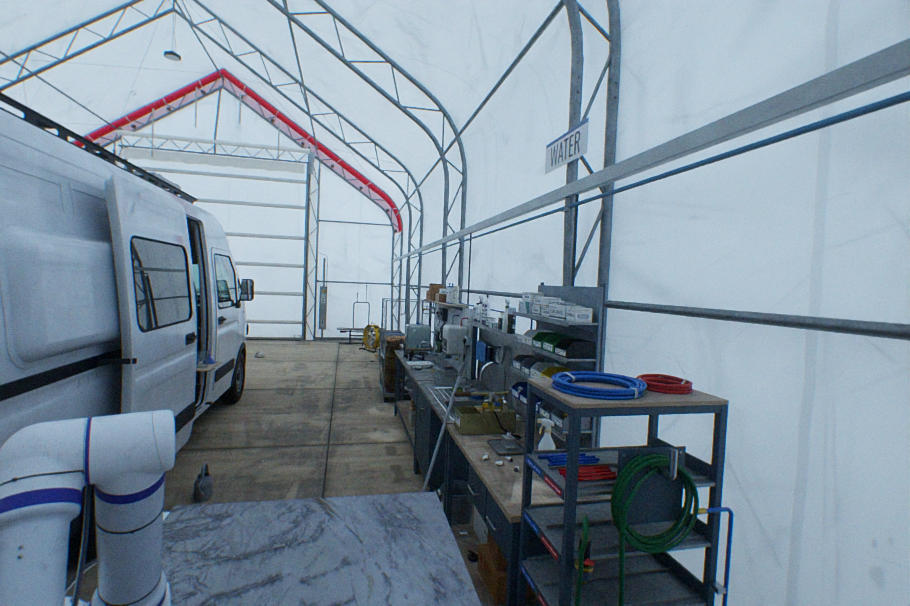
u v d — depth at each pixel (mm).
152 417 958
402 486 4047
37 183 2230
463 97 5746
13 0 7375
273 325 13018
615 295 2841
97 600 1080
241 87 12553
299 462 4477
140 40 9806
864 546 1448
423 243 10069
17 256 1965
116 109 11558
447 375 4626
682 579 1716
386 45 5969
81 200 2603
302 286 13153
